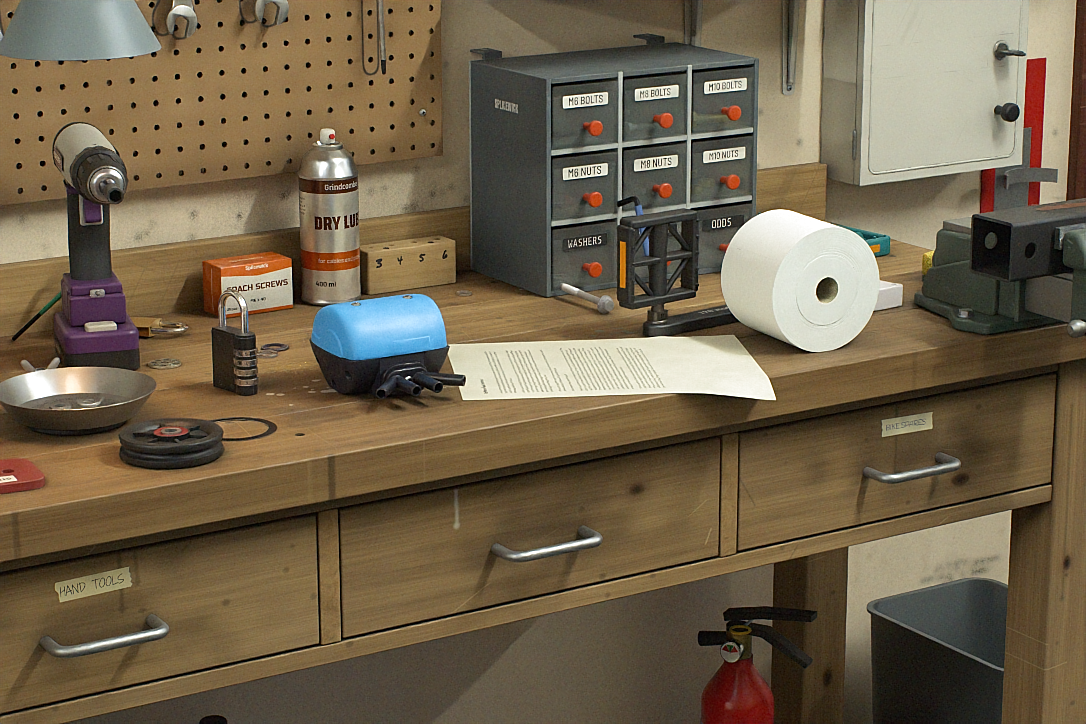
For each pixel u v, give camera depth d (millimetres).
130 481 2138
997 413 2678
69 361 2459
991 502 2701
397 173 2857
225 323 2410
